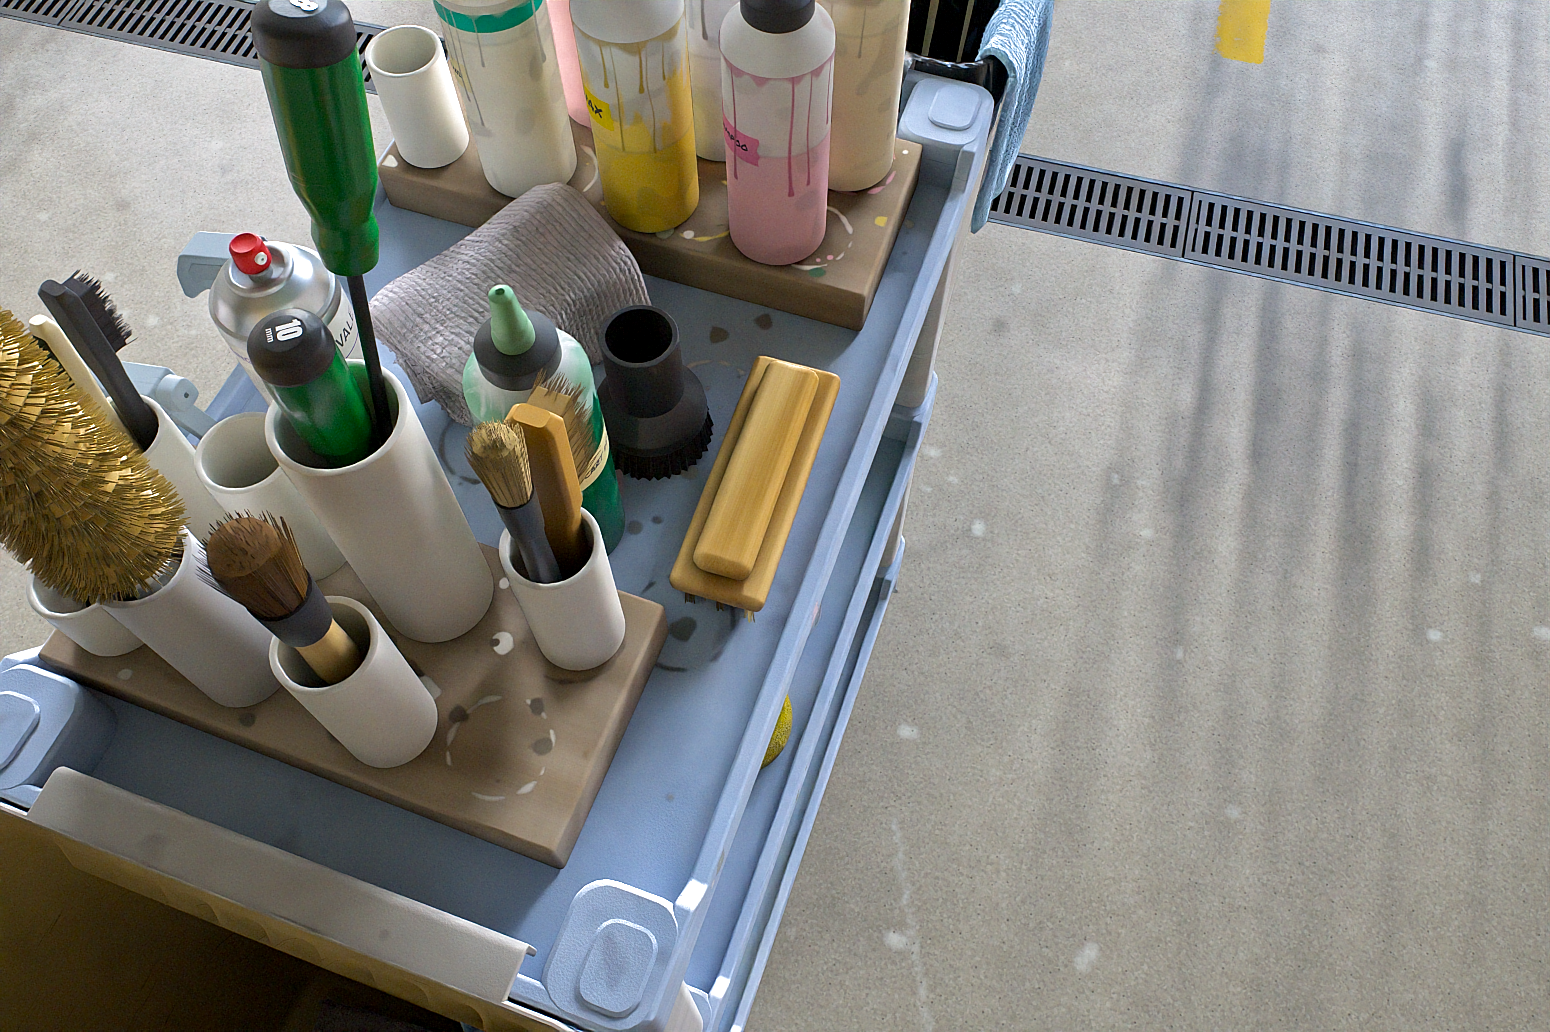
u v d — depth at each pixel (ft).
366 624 1.844
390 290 2.401
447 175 2.683
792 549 2.374
